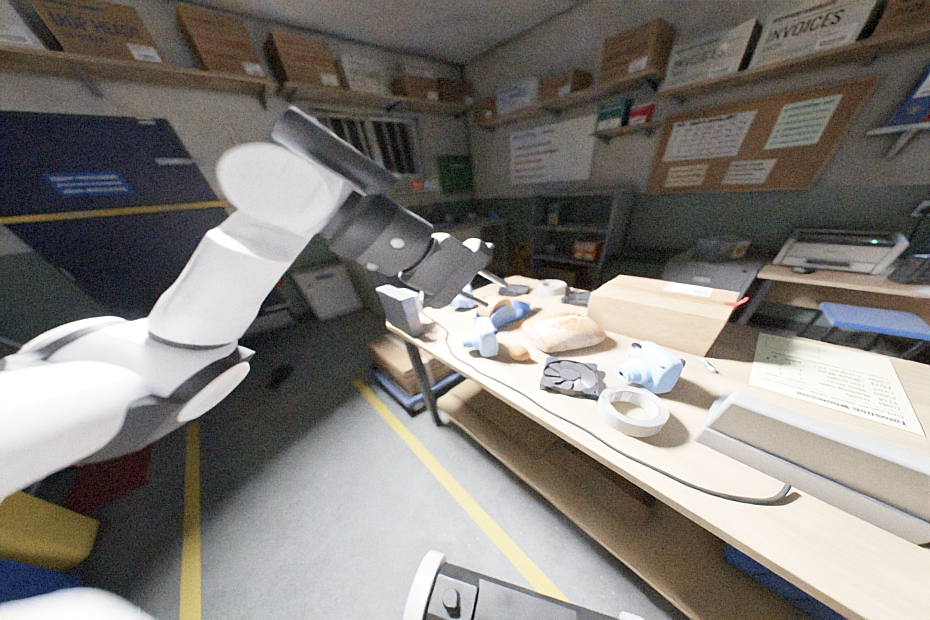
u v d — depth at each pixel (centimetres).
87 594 88.6
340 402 162.0
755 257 169.8
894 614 27.9
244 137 194.5
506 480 112.3
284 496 113.1
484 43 229.6
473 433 113.8
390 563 90.1
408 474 117.8
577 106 217.3
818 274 135.9
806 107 143.7
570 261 256.6
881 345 168.1
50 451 15.4
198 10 145.9
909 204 137.7
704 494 39.4
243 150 17.1
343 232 23.5
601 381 62.5
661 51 163.1
